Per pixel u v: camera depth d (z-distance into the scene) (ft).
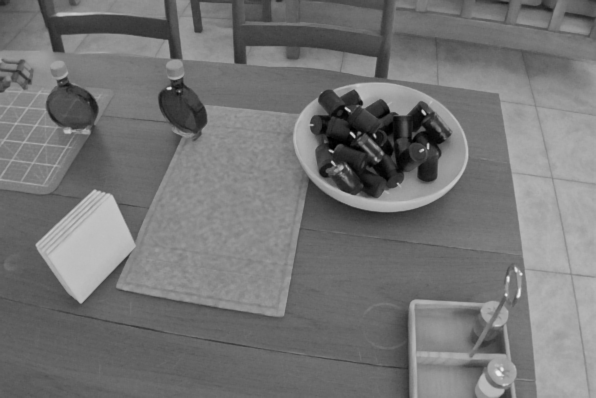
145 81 3.591
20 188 2.904
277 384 2.210
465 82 7.766
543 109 7.413
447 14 7.187
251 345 2.329
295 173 3.010
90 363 2.235
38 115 3.338
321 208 2.862
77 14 4.241
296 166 3.046
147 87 3.545
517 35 7.172
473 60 8.169
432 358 2.203
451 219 2.828
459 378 2.215
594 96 7.693
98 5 9.224
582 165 6.663
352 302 2.485
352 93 3.154
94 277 2.451
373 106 3.178
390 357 2.302
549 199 6.249
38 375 2.179
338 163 2.751
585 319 5.154
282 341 2.345
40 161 3.052
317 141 3.121
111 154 3.108
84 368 2.217
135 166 3.044
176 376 2.217
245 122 3.291
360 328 2.396
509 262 2.647
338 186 2.743
